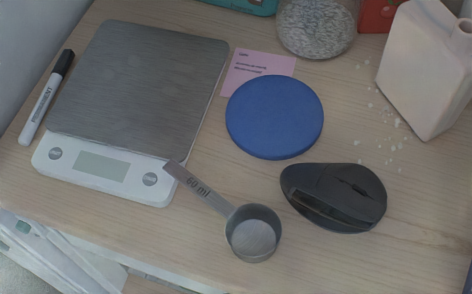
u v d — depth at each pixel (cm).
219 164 52.7
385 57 52.3
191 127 52.3
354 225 44.6
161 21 63.4
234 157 53.1
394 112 55.3
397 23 47.6
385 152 52.8
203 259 47.6
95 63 57.2
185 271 47.4
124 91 55.0
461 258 46.7
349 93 56.8
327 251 47.6
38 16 58.1
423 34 44.6
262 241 48.3
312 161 52.5
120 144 51.6
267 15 62.0
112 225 49.6
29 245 67.9
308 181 46.9
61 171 51.0
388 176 51.4
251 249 47.9
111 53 57.9
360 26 60.2
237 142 53.1
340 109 55.7
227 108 55.1
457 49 42.5
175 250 48.2
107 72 56.5
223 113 55.9
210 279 46.8
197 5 64.7
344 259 47.1
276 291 45.8
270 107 54.6
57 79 57.6
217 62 56.6
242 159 52.9
